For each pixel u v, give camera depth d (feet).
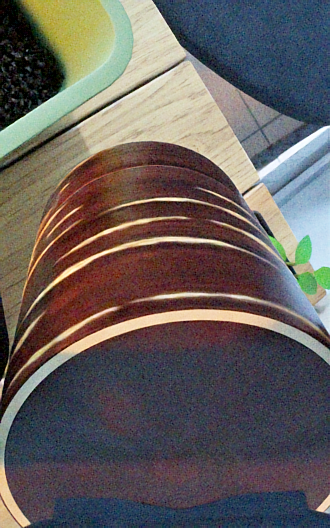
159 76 1.515
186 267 0.346
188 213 0.427
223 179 0.570
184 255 0.361
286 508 0.211
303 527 0.199
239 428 0.352
